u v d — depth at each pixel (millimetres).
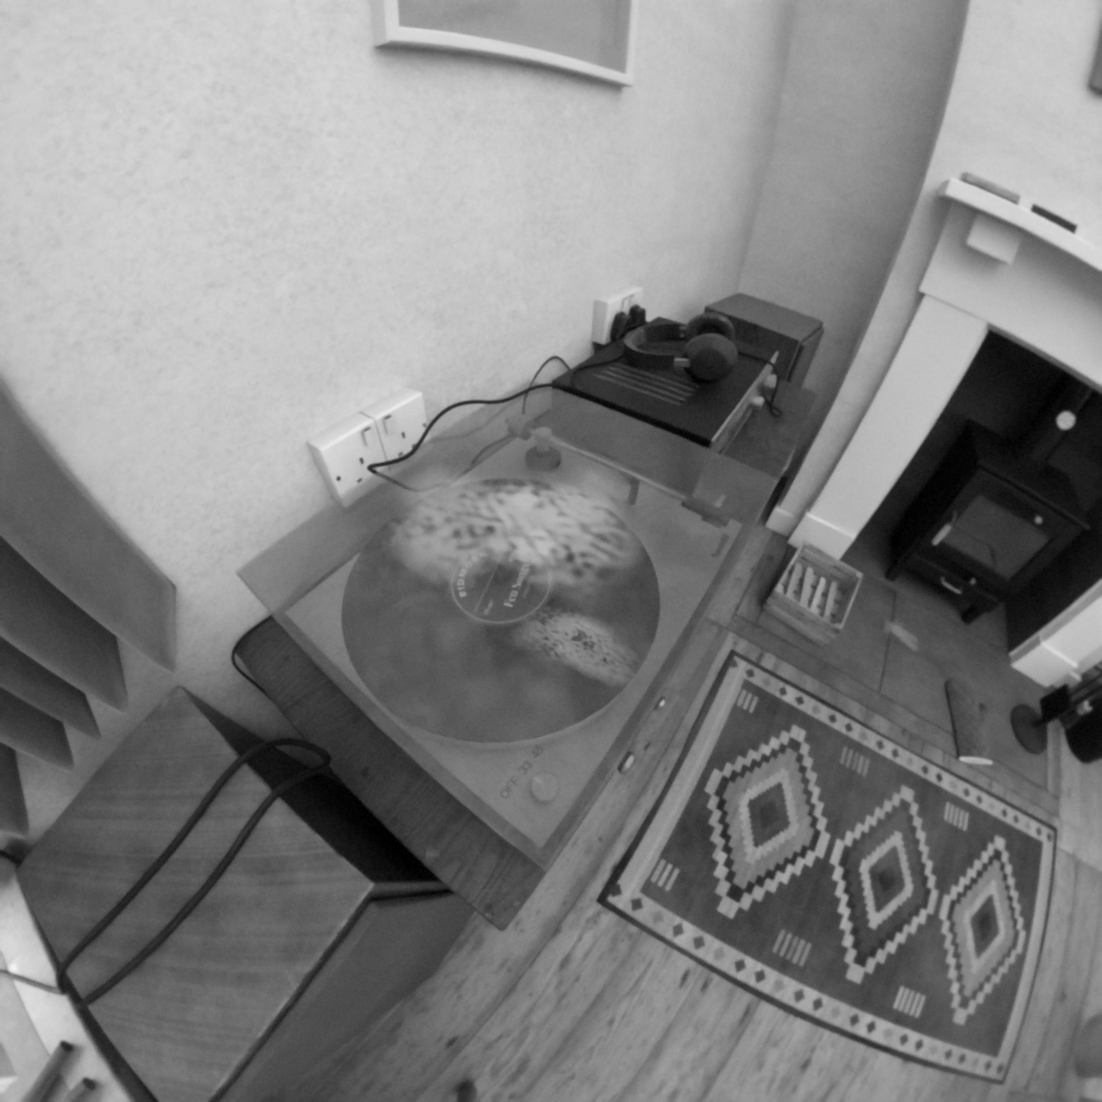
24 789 265
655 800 981
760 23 654
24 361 186
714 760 1039
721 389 646
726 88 712
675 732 1103
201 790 262
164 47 142
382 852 351
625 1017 665
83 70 112
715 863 873
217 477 365
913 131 803
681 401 613
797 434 776
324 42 221
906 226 876
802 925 763
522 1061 602
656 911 809
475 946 761
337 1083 530
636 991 701
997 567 1239
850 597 1285
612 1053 614
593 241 661
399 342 469
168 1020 152
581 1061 604
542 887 850
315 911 220
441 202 410
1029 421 1045
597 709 315
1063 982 487
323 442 429
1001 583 1121
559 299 671
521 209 504
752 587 1424
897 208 985
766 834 911
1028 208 566
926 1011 568
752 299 1056
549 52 366
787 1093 513
